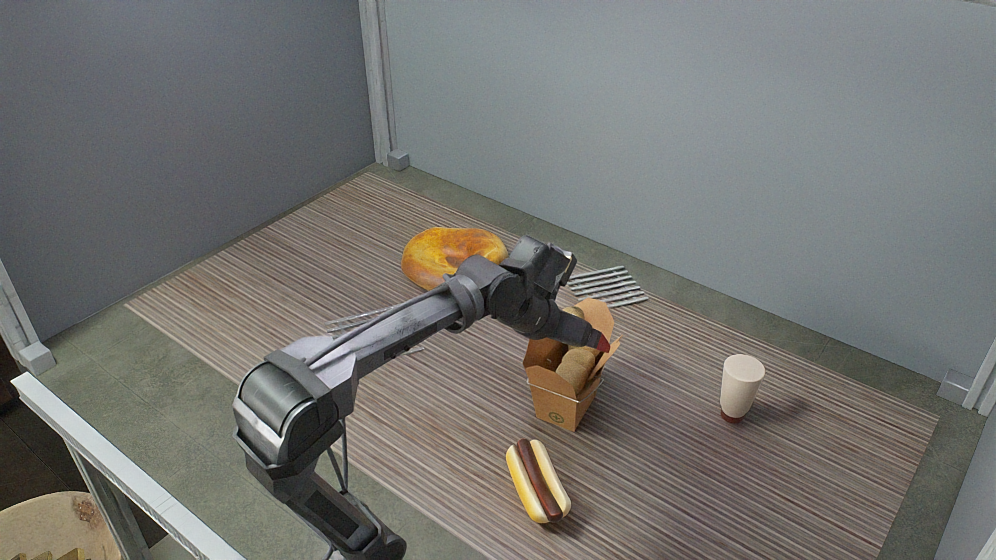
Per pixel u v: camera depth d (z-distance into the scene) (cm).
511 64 158.8
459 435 124.7
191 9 141.4
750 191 139.1
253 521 112.2
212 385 133.9
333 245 166.7
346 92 179.2
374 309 149.7
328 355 76.1
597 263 161.8
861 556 107.4
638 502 114.5
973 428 126.0
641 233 159.2
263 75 159.3
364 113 186.4
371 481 117.8
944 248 122.8
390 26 175.0
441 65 171.1
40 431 242.1
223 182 161.4
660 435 124.7
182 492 116.2
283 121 167.9
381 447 122.8
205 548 109.0
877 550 108.1
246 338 143.2
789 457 121.1
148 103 141.7
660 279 157.5
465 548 108.7
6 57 120.3
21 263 134.2
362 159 191.8
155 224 152.3
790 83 125.2
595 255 164.1
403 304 80.5
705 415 128.0
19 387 134.0
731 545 108.8
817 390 132.5
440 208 178.4
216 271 159.4
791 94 126.0
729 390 121.7
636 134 148.3
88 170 137.4
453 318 85.1
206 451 122.4
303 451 73.2
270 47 158.1
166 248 156.4
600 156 156.1
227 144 158.6
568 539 109.6
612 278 157.4
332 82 174.7
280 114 166.5
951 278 124.4
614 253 164.6
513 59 157.9
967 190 116.5
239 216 168.1
